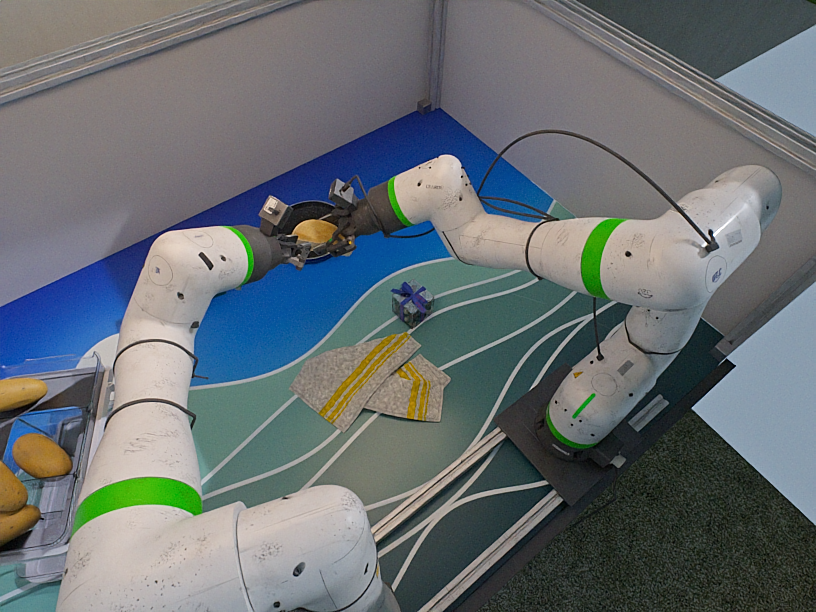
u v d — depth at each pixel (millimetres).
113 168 1320
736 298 1299
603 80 1281
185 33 1168
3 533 829
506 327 1390
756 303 1261
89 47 1092
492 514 1132
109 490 521
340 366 1292
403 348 1342
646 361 1023
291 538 478
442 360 1333
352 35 1491
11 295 1388
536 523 1096
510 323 1397
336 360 1299
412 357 1335
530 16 1357
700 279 649
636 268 687
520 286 1464
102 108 1205
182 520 511
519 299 1440
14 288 1379
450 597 1019
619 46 1157
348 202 1005
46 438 924
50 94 1120
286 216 896
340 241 1077
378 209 997
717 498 1998
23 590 1037
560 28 1303
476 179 1692
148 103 1262
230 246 780
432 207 963
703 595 1819
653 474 2042
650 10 2659
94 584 450
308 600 487
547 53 1375
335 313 1402
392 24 1551
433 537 1105
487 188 1670
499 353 1347
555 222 844
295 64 1440
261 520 493
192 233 739
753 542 1916
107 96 1194
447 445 1213
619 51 1167
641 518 1952
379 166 1715
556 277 821
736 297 1298
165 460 563
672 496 1998
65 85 1126
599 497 1990
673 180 1268
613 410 978
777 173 1066
